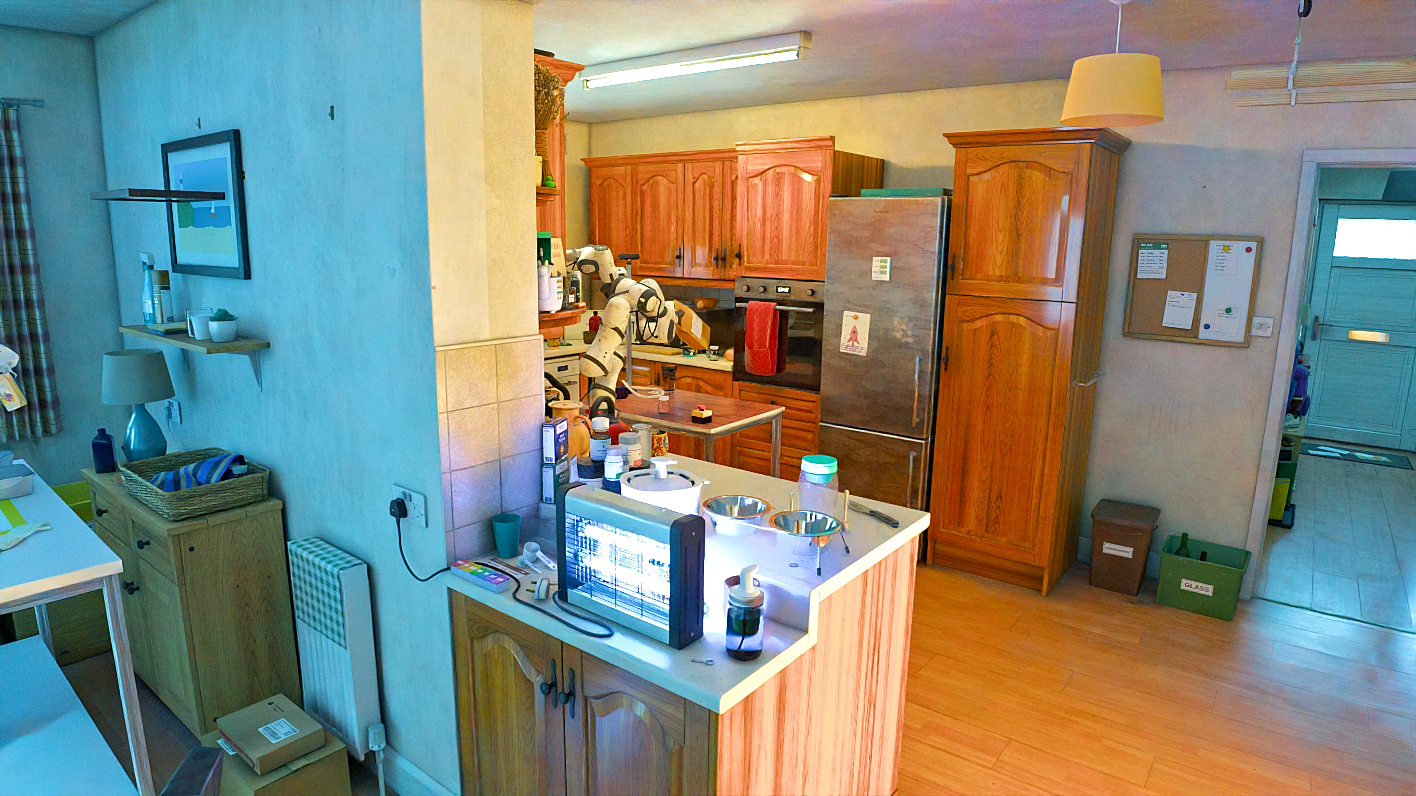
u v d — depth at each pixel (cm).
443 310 191.9
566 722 182.0
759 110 499.4
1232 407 364.3
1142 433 390.4
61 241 317.8
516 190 204.0
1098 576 383.2
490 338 203.9
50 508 219.3
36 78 302.8
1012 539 379.0
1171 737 266.0
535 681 187.6
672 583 162.6
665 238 519.3
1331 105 324.1
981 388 378.0
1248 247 350.0
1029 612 359.0
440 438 195.2
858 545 196.2
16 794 194.5
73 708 232.8
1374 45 294.3
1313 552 428.2
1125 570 375.1
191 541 234.6
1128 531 371.0
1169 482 385.8
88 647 302.3
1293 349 349.5
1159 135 366.6
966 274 374.7
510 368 209.4
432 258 187.5
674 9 285.0
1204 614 354.7
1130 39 307.5
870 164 440.8
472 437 202.7
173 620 242.2
